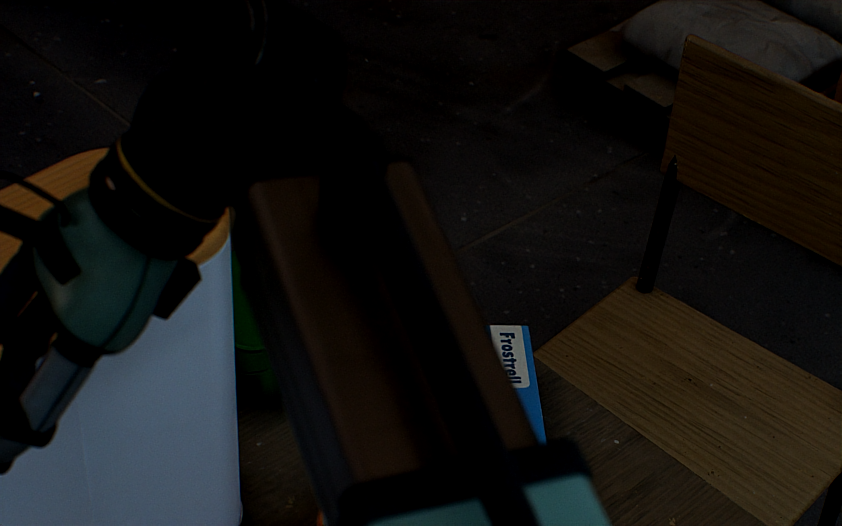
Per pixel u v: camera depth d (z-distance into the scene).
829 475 1.789
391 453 0.521
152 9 3.250
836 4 3.161
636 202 2.940
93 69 3.049
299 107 0.625
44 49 3.081
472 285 2.686
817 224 1.797
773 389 1.891
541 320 2.638
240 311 1.324
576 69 3.115
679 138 1.861
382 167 0.567
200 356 1.063
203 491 1.150
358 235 0.583
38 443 0.728
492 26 3.379
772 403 1.871
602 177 2.993
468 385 0.499
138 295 0.699
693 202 2.965
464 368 0.504
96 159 1.055
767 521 1.720
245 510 1.252
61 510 1.018
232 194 0.630
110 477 1.045
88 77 3.025
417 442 0.526
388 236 0.535
